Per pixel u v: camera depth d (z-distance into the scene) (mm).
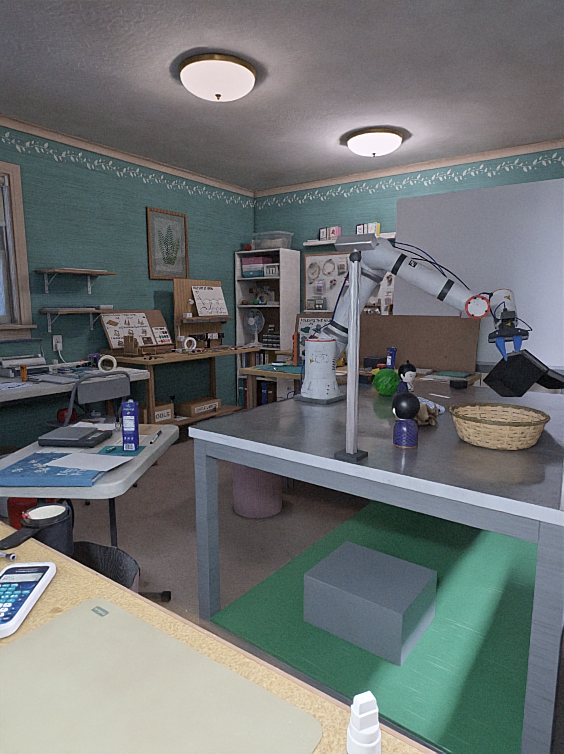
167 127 3285
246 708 531
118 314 3874
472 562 1810
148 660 603
